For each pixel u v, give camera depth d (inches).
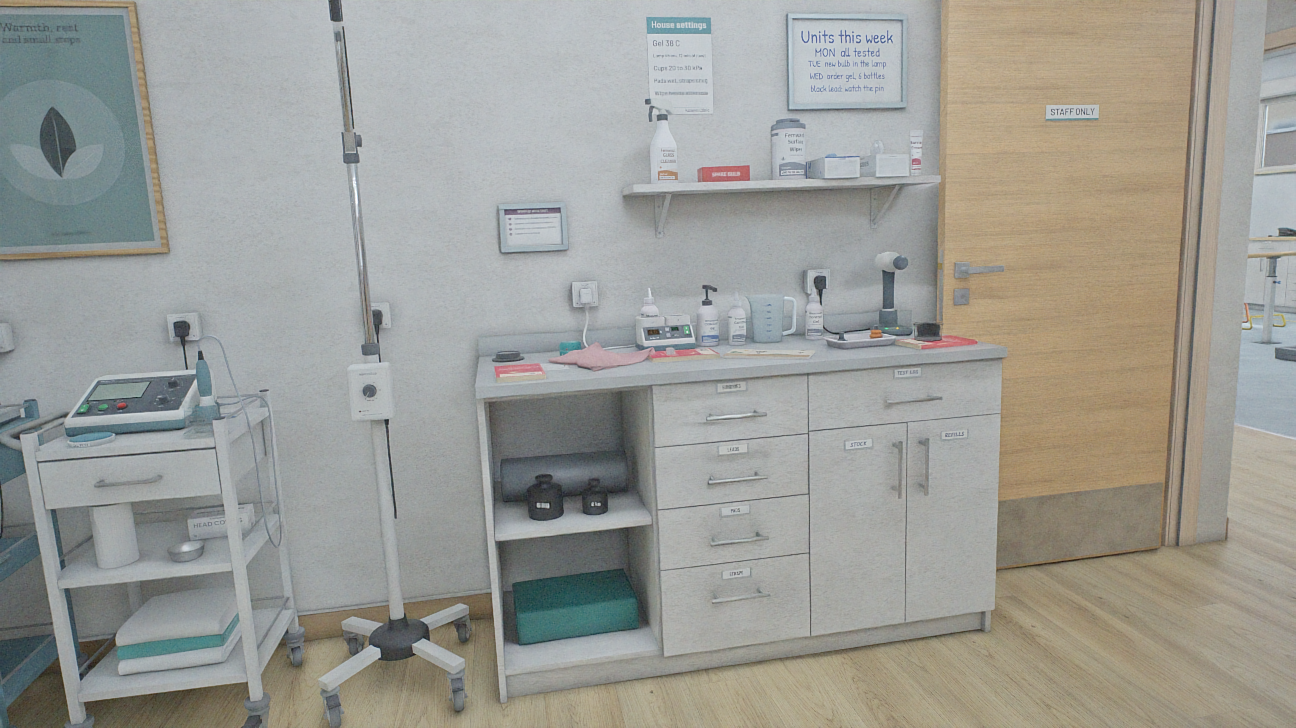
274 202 93.18
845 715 81.20
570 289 101.30
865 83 104.18
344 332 96.88
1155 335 111.73
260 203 92.91
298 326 95.77
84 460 73.59
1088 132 104.98
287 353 96.00
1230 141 109.86
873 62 103.96
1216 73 107.53
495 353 95.03
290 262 94.51
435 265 97.71
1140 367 112.06
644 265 102.63
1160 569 111.18
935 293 111.03
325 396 97.60
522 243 98.96
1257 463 155.38
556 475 92.39
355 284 96.28
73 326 91.13
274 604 100.26
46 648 86.05
